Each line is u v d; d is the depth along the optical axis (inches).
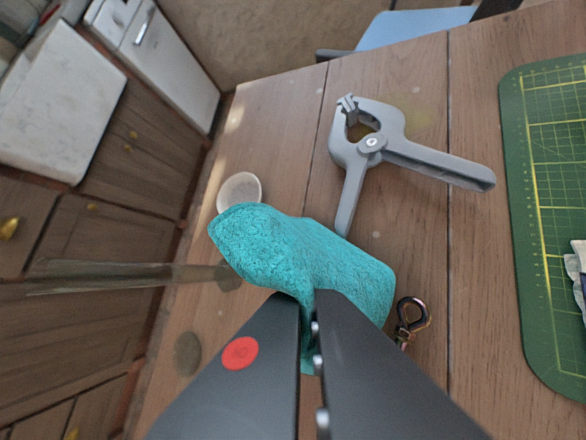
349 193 8.40
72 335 34.46
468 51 9.32
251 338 2.44
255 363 2.08
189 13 45.58
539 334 5.97
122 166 39.07
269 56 52.10
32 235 29.08
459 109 8.76
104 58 34.10
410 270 7.80
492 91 8.44
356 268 6.00
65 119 30.15
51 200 30.53
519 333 6.21
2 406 28.21
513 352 6.15
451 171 7.57
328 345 2.27
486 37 9.17
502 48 8.76
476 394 6.21
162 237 48.67
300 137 11.85
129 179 40.47
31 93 26.85
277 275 3.25
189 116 51.54
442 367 6.68
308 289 3.23
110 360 40.73
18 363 29.04
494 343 6.37
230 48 51.84
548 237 6.46
